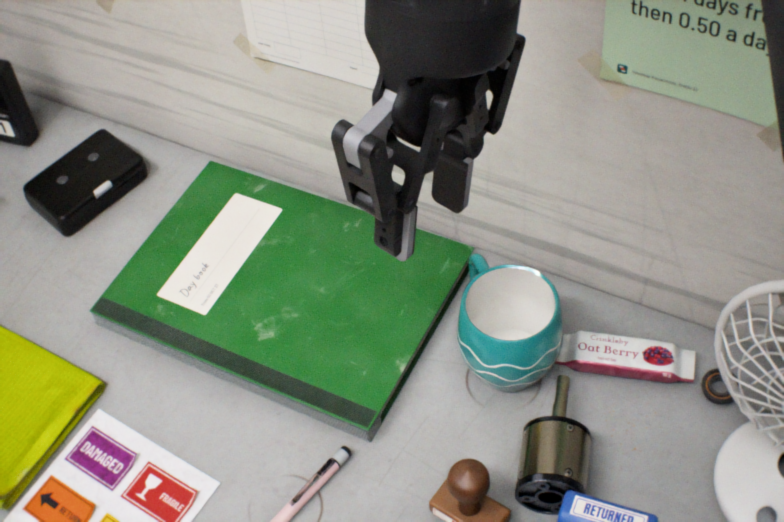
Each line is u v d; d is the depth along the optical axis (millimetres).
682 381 883
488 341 831
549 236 943
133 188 1095
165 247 1008
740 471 798
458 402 891
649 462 836
